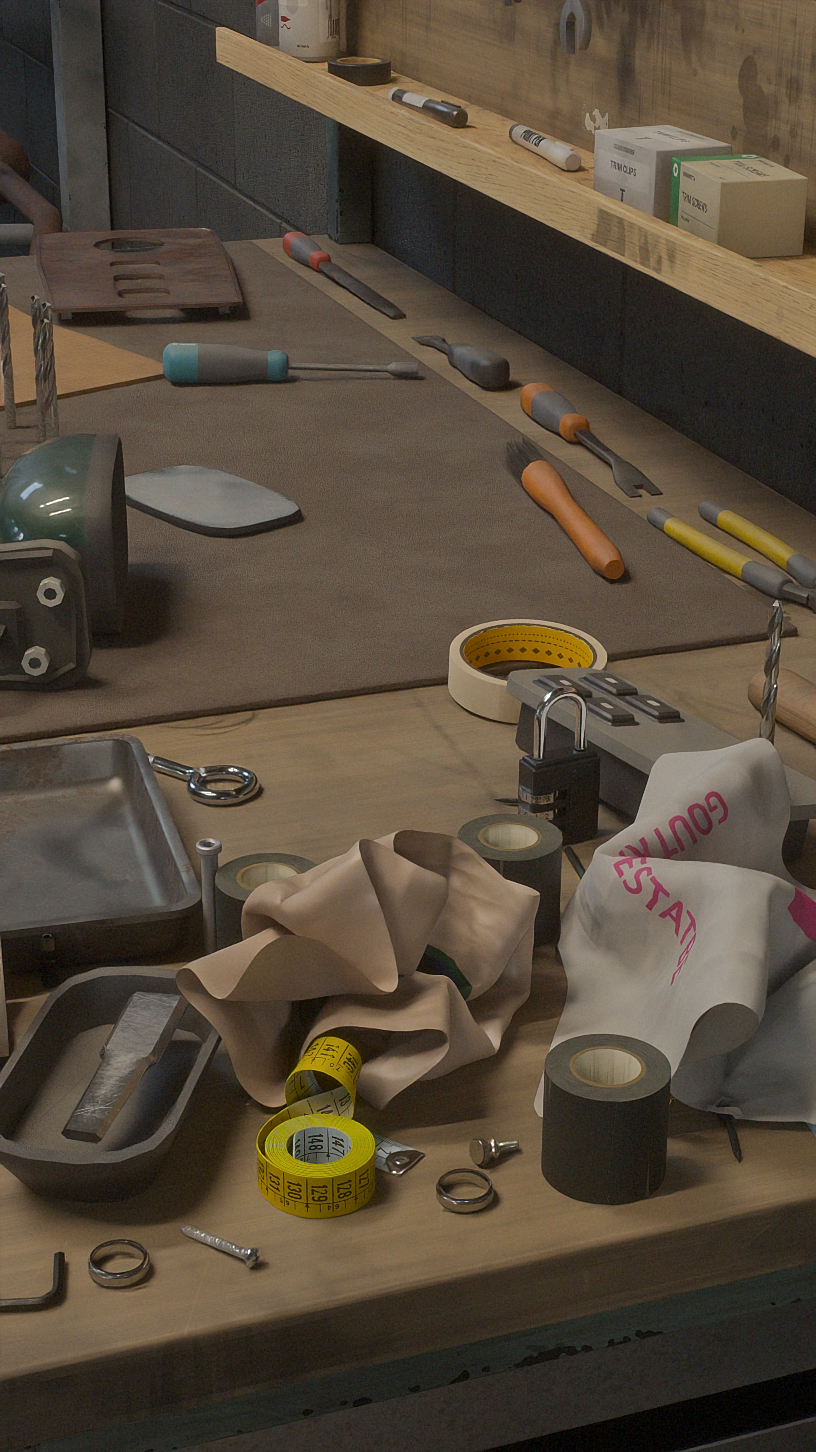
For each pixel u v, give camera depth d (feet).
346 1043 3.097
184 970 3.178
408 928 3.236
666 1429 3.822
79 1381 2.735
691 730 4.066
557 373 6.737
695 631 4.811
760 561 5.264
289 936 3.080
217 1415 2.932
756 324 4.545
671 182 5.090
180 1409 2.804
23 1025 3.408
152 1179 3.025
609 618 4.878
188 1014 3.305
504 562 5.194
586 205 5.223
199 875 3.846
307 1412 2.980
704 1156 3.106
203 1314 2.798
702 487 5.760
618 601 4.971
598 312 6.626
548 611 4.915
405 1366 3.007
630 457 5.988
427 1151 3.115
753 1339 3.435
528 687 4.163
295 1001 3.410
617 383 6.569
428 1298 2.869
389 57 7.406
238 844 3.951
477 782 4.181
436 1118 3.187
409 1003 3.211
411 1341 2.886
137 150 11.583
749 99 5.230
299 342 6.977
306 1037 3.179
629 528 5.411
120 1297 2.828
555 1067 3.013
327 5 7.486
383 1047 3.183
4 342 6.053
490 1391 3.296
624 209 5.056
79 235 8.056
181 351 6.484
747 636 4.801
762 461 5.819
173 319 7.232
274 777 4.198
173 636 4.777
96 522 4.578
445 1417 3.286
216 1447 3.164
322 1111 3.113
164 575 5.110
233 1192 3.028
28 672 4.468
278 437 6.073
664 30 5.578
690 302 6.076
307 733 4.377
